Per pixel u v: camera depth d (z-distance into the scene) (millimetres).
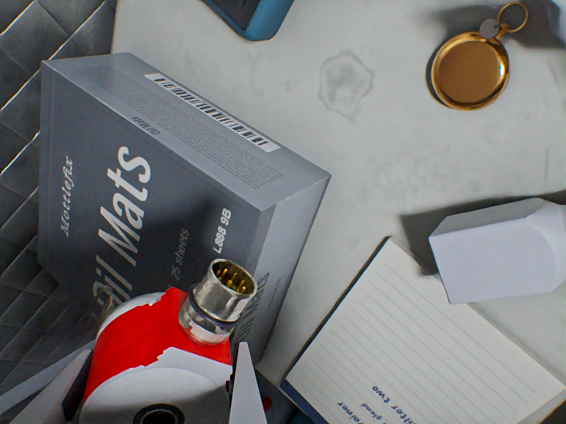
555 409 343
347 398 442
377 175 367
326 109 375
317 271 428
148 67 462
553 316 325
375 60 341
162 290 412
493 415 363
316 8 355
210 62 426
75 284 494
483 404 365
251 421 164
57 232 483
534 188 308
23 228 564
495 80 291
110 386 180
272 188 348
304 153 399
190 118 401
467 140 322
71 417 185
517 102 299
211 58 424
